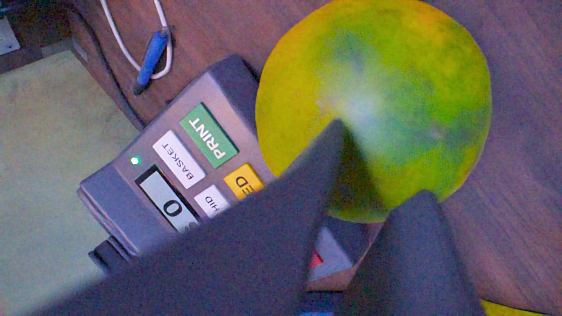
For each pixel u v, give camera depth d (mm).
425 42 68
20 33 251
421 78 66
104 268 213
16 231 311
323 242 172
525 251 126
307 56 78
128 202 206
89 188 198
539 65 87
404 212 72
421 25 70
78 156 361
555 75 86
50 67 379
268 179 167
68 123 368
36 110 356
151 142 185
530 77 90
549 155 99
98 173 201
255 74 175
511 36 88
